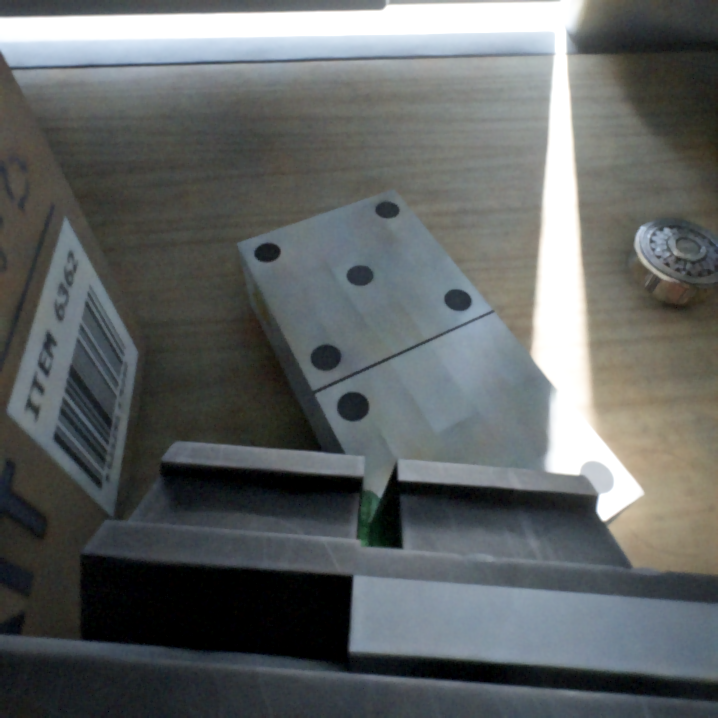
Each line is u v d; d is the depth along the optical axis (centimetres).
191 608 5.2
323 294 36.1
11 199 23.8
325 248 38.6
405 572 5.2
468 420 30.8
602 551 6.3
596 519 6.9
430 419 30.7
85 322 30.3
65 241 28.7
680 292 44.1
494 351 33.7
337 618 5.2
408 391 31.8
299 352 33.2
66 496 26.5
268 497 6.8
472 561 5.4
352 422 30.5
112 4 65.0
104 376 32.3
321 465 7.2
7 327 22.7
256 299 38.0
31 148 26.0
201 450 7.3
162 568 5.1
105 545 5.2
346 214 40.8
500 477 7.3
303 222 40.2
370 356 33.2
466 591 5.0
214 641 5.2
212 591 5.1
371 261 38.0
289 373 37.9
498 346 33.9
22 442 23.0
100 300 32.7
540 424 30.7
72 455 27.4
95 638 5.2
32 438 23.9
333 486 7.0
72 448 27.4
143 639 5.5
